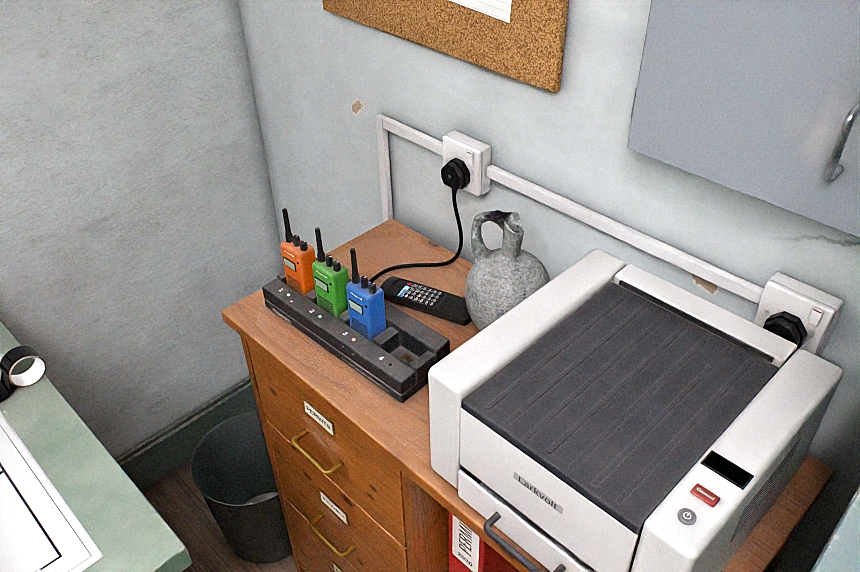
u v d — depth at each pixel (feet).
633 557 2.534
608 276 3.374
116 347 5.856
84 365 5.719
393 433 3.528
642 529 2.414
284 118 5.571
